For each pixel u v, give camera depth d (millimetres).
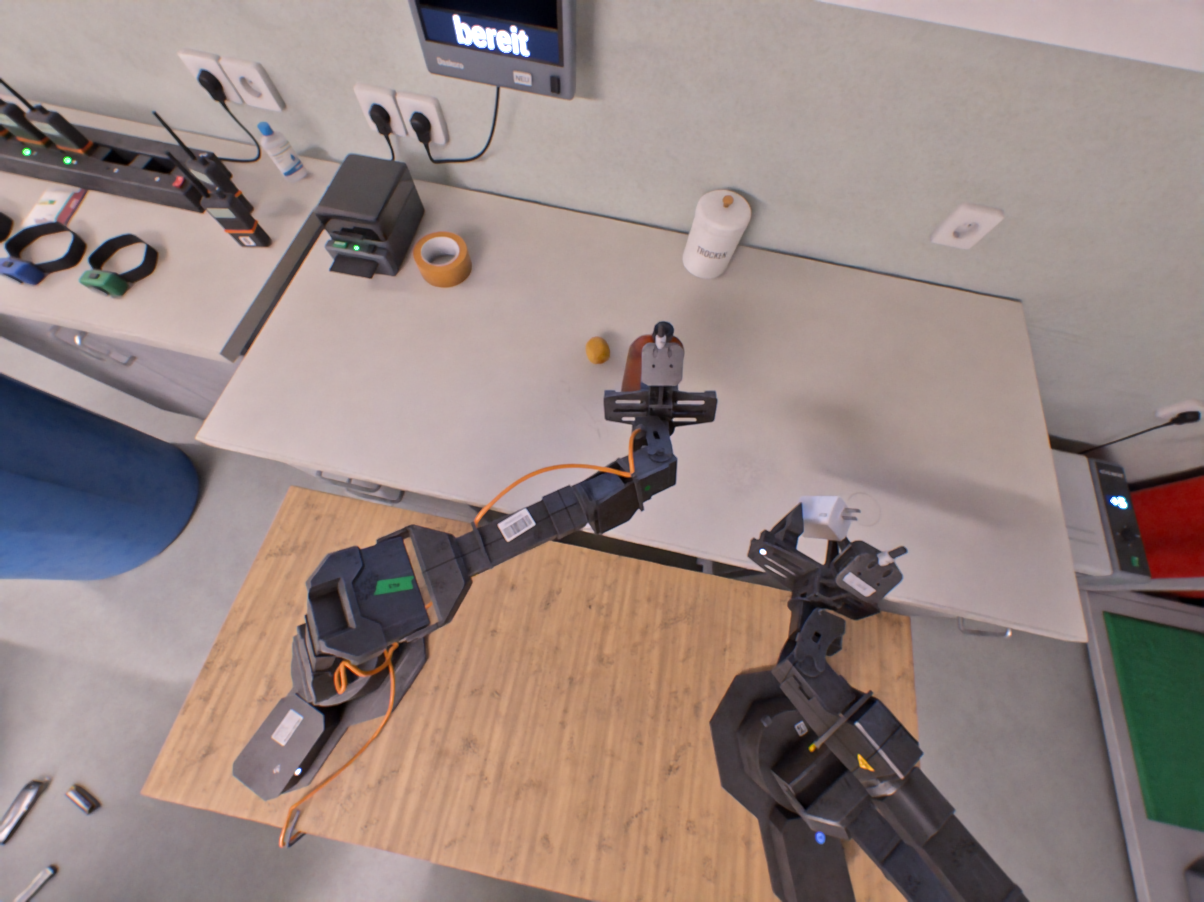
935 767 1378
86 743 1288
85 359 1159
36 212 903
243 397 789
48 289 852
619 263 952
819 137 771
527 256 946
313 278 895
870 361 890
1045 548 761
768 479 783
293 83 889
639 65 728
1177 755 1299
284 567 734
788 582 514
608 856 614
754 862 620
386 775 635
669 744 668
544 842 616
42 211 904
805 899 567
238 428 766
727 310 920
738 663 715
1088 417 1329
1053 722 1443
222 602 1447
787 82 706
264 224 941
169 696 1342
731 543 736
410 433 780
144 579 1461
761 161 831
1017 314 957
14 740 1282
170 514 1450
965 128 711
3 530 1054
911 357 899
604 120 823
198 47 862
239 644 688
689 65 713
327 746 637
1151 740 1309
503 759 650
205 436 758
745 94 734
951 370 892
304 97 912
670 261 962
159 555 1491
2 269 821
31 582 1440
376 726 657
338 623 366
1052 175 747
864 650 733
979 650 1515
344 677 415
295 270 954
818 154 797
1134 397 1206
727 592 756
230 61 860
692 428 812
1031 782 1376
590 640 717
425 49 687
